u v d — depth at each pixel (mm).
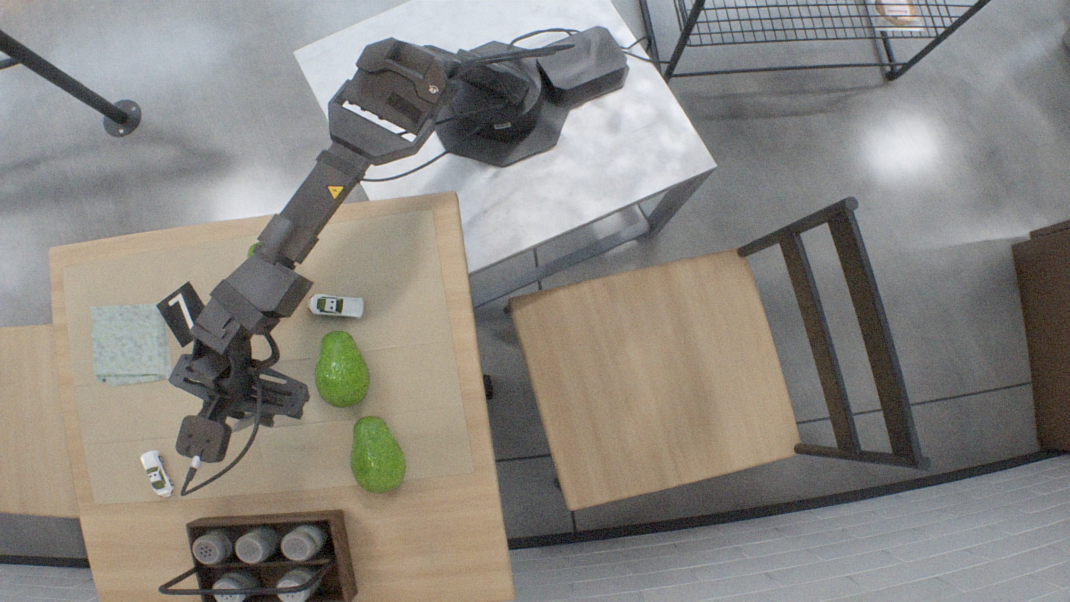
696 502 1767
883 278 1819
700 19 1884
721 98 1862
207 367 782
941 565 1090
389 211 1072
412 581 1022
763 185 1841
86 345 1052
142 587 1017
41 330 1344
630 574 1361
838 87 1867
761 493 1769
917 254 1825
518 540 1726
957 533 1246
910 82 1870
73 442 1038
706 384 1337
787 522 1583
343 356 996
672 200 1422
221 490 1032
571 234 1828
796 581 1164
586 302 1351
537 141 1184
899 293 1815
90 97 1656
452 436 1041
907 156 1850
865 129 1856
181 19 1886
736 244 1826
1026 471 1605
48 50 1882
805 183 1842
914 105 1864
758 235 1829
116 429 1040
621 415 1332
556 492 1769
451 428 1042
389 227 1069
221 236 1068
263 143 1850
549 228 1180
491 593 1020
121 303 1058
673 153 1192
